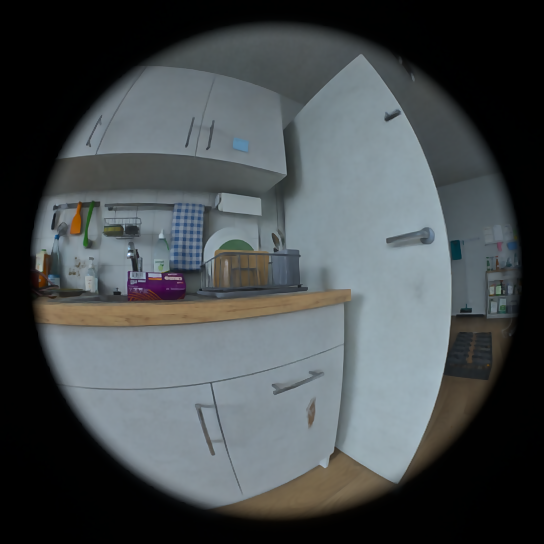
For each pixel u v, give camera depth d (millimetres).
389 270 593
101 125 403
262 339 462
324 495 404
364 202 674
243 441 397
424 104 1104
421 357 454
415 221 489
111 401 244
